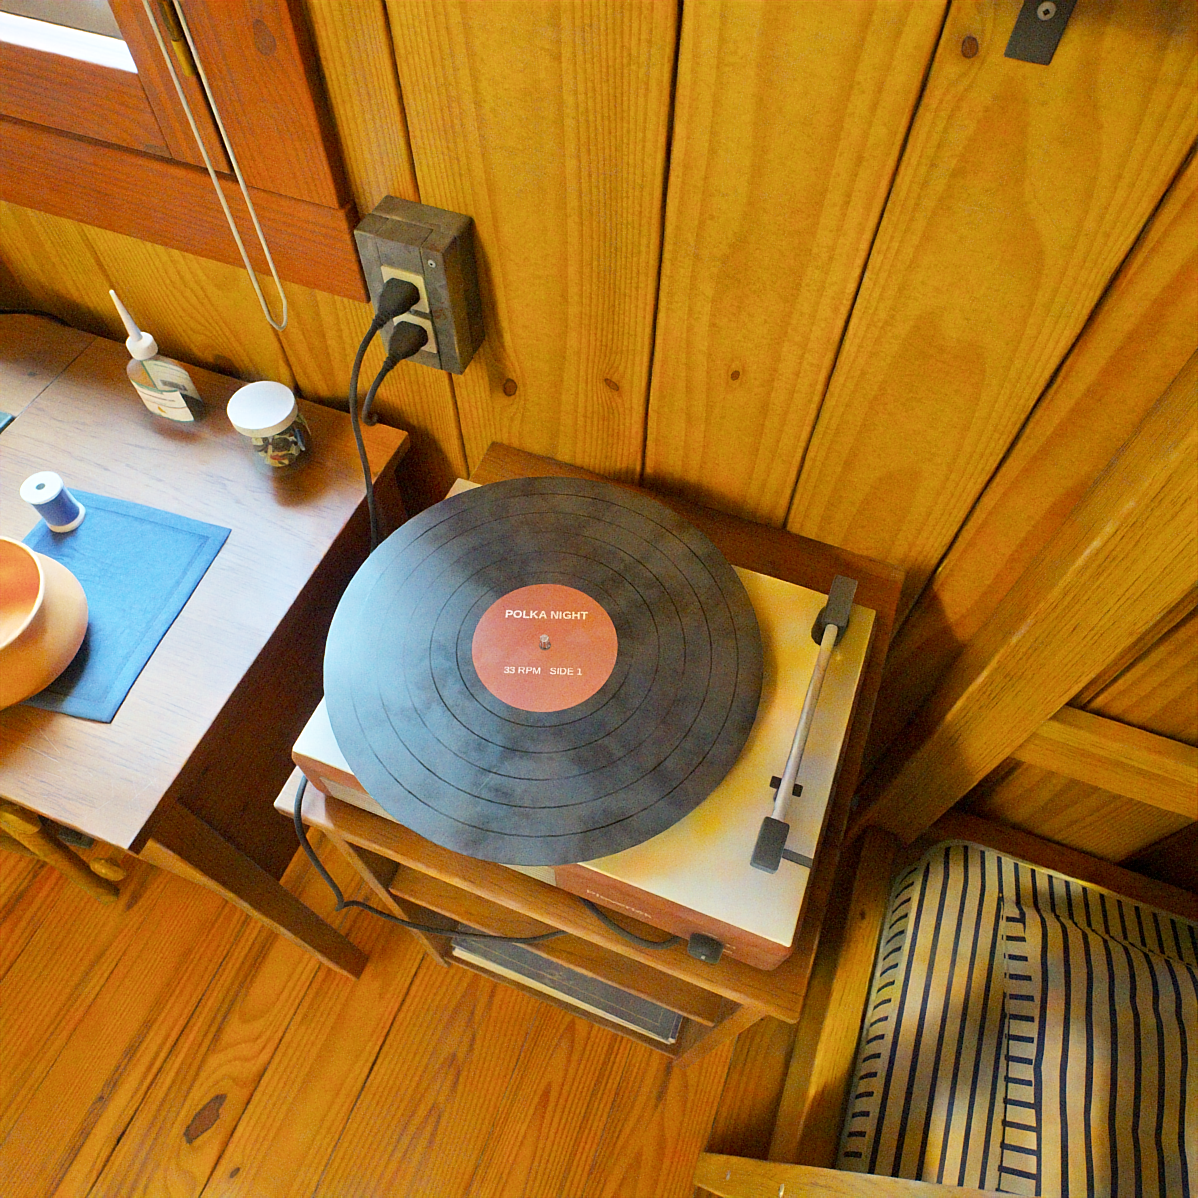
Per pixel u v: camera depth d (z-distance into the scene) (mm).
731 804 558
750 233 552
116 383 842
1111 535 548
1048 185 465
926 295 542
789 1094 976
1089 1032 781
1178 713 780
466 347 684
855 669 610
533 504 662
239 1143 1150
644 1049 1213
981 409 595
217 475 783
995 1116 805
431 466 902
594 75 507
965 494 663
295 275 714
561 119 537
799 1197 581
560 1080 1192
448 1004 1240
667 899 531
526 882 607
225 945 1279
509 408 780
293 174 628
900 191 496
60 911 1301
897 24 431
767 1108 1177
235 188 660
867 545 751
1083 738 798
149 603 709
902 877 1024
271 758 814
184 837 699
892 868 1051
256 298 787
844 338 594
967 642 809
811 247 545
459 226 614
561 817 534
